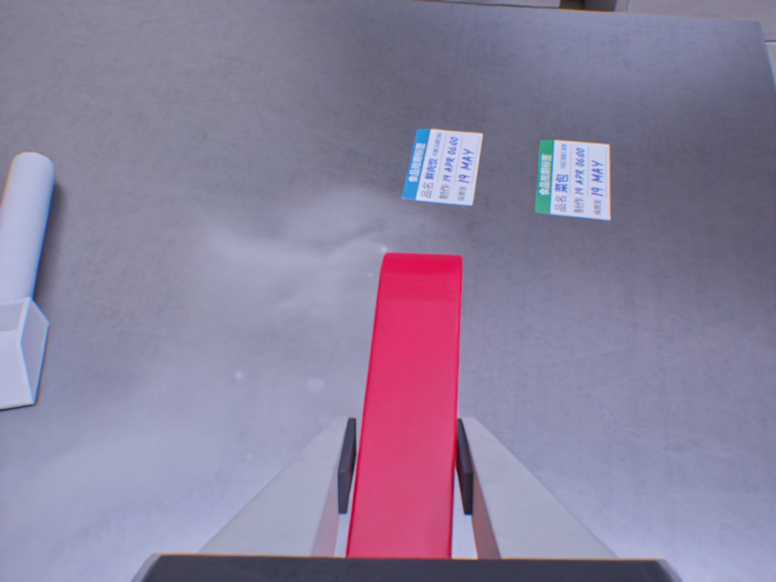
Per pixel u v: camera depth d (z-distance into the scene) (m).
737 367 0.309
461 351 0.322
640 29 0.467
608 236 0.359
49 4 0.526
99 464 0.297
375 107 0.432
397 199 0.383
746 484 0.277
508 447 0.292
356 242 0.365
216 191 0.394
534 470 0.286
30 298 0.327
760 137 0.397
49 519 0.284
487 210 0.374
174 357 0.328
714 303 0.330
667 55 0.448
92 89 0.458
